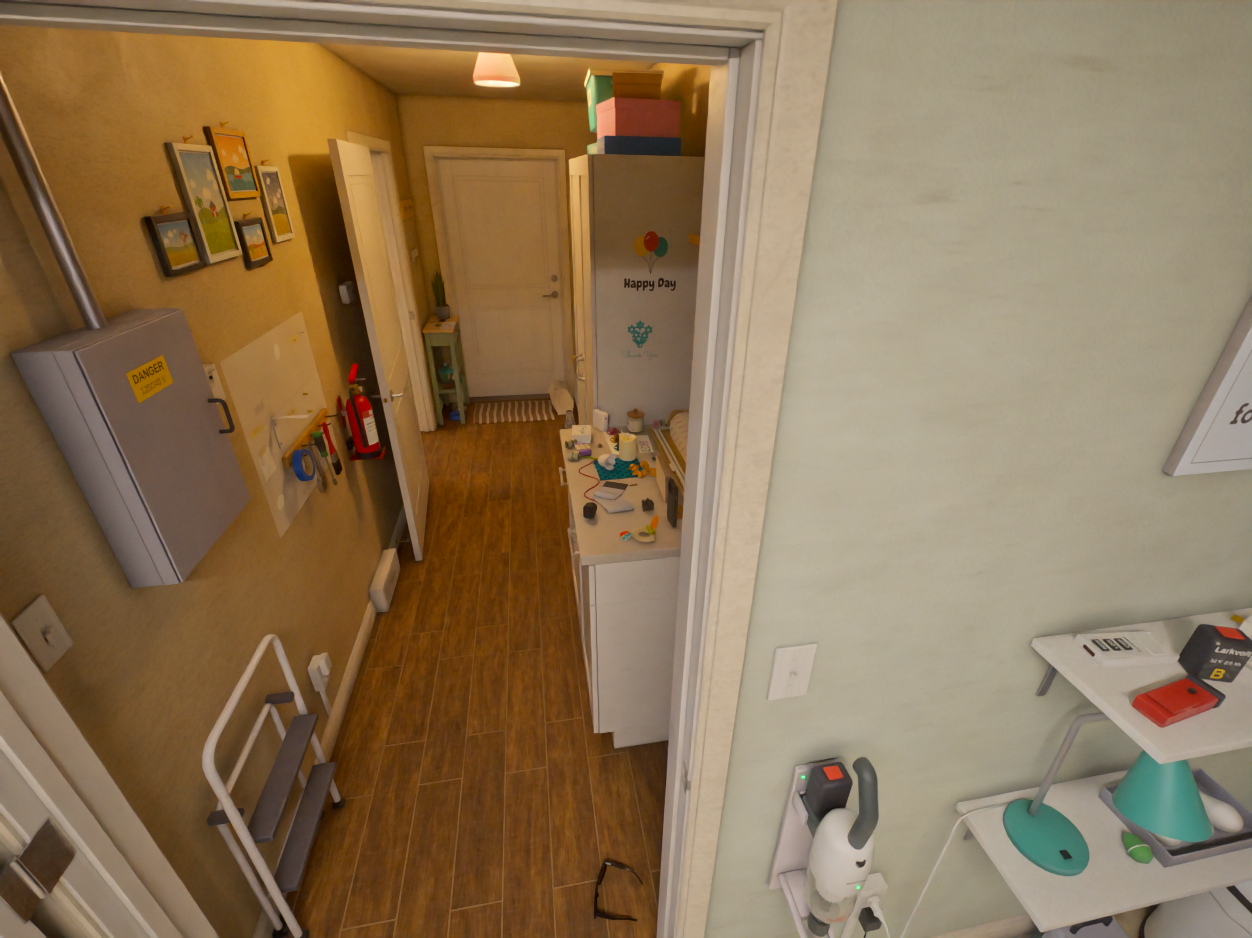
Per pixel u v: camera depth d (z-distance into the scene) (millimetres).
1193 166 646
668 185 2207
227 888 1441
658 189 2207
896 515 812
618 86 2144
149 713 1212
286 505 1935
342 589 2399
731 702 912
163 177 1397
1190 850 1153
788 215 574
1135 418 810
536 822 1917
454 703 2341
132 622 1183
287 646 1864
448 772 2071
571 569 3150
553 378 5574
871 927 1305
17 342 966
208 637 1440
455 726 2243
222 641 1500
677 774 1067
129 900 950
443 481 4020
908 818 1232
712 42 528
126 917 954
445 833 1880
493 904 1700
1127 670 944
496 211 4801
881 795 1166
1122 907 1062
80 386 992
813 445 728
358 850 1828
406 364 3501
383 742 2175
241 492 1465
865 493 782
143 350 1135
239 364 1694
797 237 584
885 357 688
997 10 536
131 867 973
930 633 950
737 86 561
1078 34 559
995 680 1049
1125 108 601
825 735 1031
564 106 4454
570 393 5559
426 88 3938
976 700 1068
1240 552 1006
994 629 977
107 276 1185
